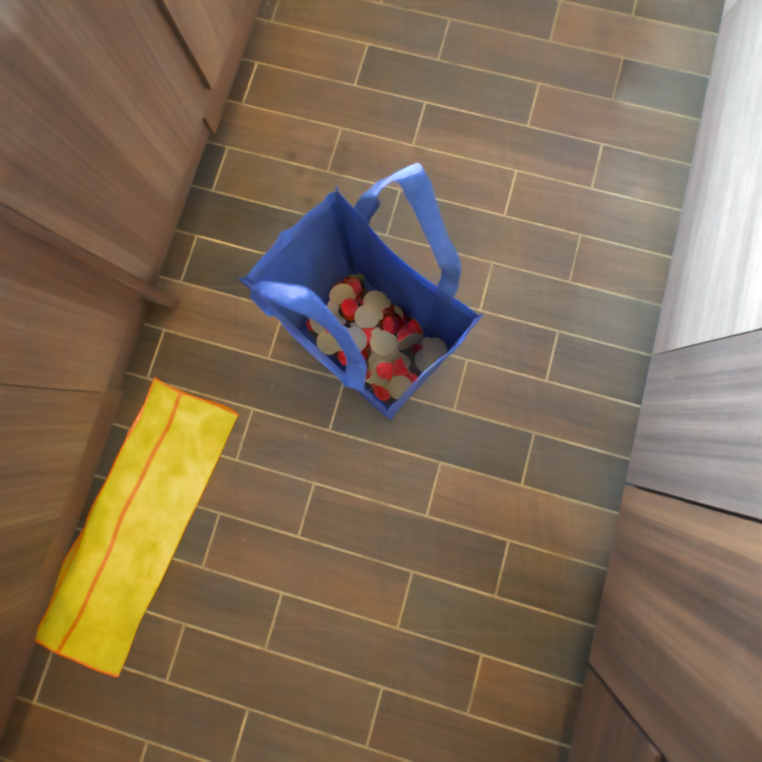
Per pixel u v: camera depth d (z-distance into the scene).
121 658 0.962
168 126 0.863
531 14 1.147
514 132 1.105
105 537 0.995
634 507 0.853
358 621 0.965
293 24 1.162
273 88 1.139
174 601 0.980
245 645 0.964
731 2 1.015
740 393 0.666
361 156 1.108
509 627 0.955
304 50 1.151
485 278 1.058
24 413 0.712
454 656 0.951
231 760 0.936
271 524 0.996
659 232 1.062
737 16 0.972
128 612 0.975
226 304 1.066
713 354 0.750
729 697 0.549
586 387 1.018
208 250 1.086
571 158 1.092
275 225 1.090
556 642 0.949
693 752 0.578
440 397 1.024
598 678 0.827
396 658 0.953
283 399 1.033
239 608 0.975
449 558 0.977
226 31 0.963
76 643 0.966
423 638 0.957
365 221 0.680
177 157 0.916
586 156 1.092
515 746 0.925
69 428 0.821
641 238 1.061
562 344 1.032
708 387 0.740
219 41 0.949
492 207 1.081
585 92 1.114
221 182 1.108
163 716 0.950
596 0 1.147
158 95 0.813
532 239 1.068
